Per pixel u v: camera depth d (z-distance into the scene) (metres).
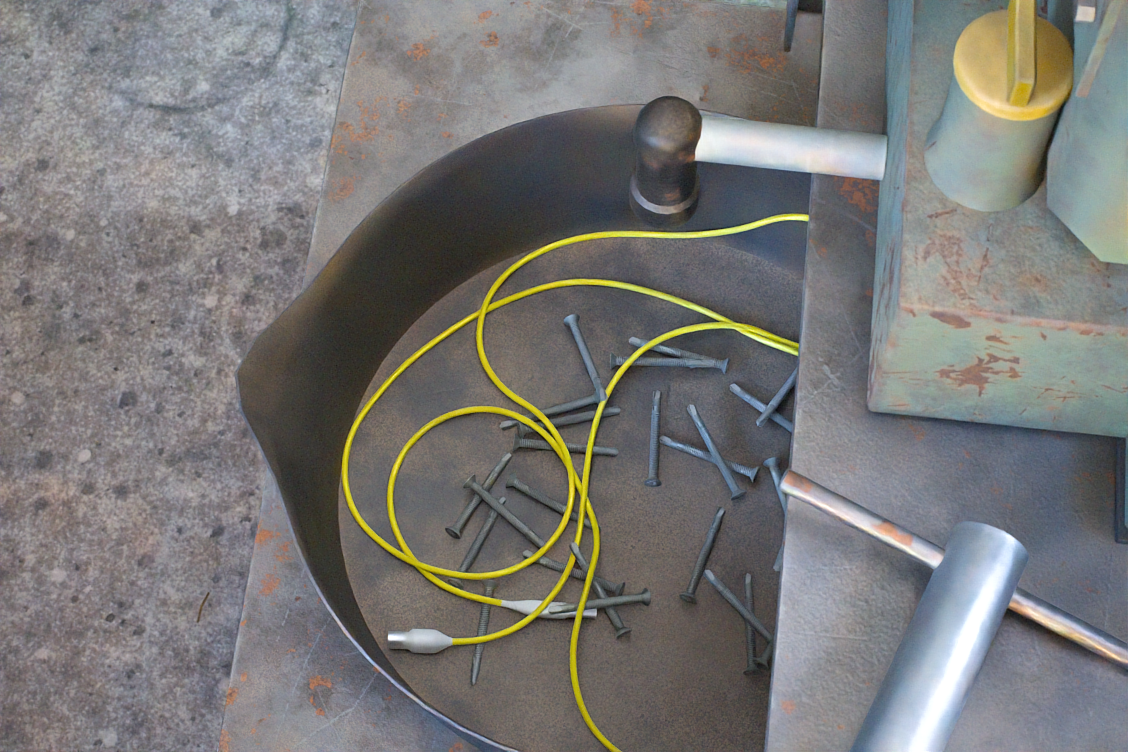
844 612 0.735
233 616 1.402
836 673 0.725
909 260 0.694
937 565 0.723
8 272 1.513
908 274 0.692
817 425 0.766
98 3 1.615
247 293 1.506
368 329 1.118
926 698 0.692
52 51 1.596
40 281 1.510
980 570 0.712
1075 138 0.643
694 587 1.087
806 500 0.727
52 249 1.522
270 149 1.557
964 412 0.753
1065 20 0.677
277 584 1.097
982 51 0.657
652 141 0.777
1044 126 0.665
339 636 1.085
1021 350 0.704
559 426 1.131
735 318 1.159
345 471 1.116
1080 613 0.734
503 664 1.075
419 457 1.123
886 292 0.731
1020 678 0.724
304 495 1.044
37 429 1.460
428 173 1.084
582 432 1.130
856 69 0.831
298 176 1.547
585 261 1.174
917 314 0.690
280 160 1.553
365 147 1.210
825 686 0.723
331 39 1.599
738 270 1.172
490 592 1.085
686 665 1.075
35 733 1.366
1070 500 0.753
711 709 1.065
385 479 1.118
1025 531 0.748
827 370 0.775
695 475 1.119
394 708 1.068
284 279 1.511
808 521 0.750
